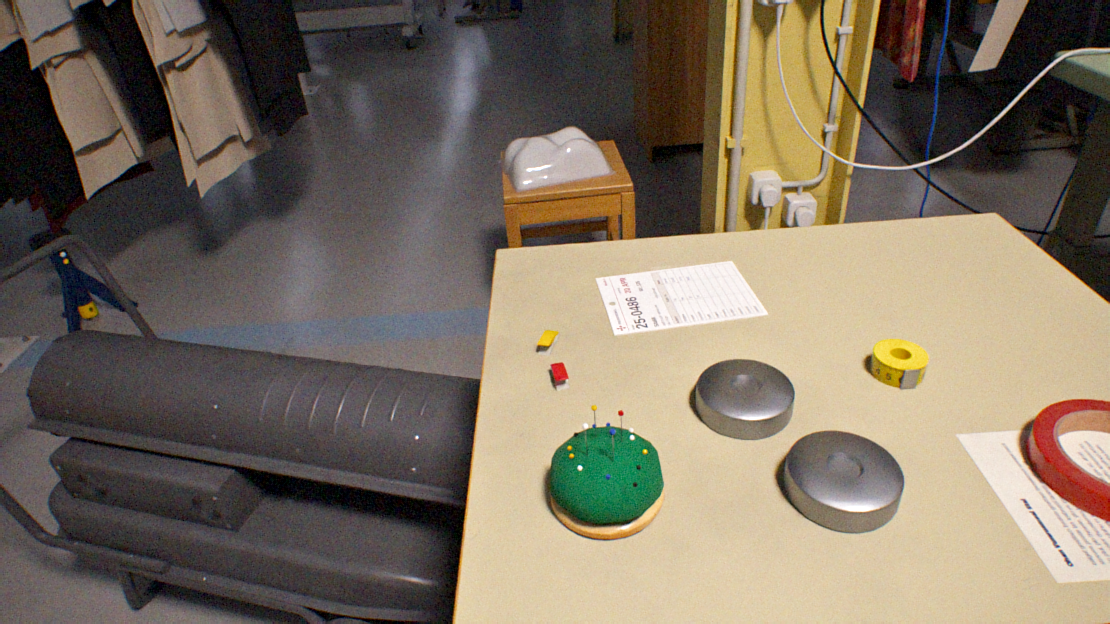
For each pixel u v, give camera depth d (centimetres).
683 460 51.1
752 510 46.9
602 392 58.1
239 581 116.7
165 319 222.4
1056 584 40.8
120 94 206.7
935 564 42.5
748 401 52.4
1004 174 269.8
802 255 74.7
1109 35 205.7
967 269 70.1
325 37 584.6
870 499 44.0
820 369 58.7
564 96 395.2
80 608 134.5
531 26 563.2
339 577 107.7
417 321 211.3
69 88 190.6
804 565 43.1
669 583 42.7
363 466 105.4
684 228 250.1
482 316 211.1
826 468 46.4
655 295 69.8
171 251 263.4
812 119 149.7
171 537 115.4
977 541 43.6
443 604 108.9
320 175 318.6
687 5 269.2
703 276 72.2
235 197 303.7
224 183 318.7
